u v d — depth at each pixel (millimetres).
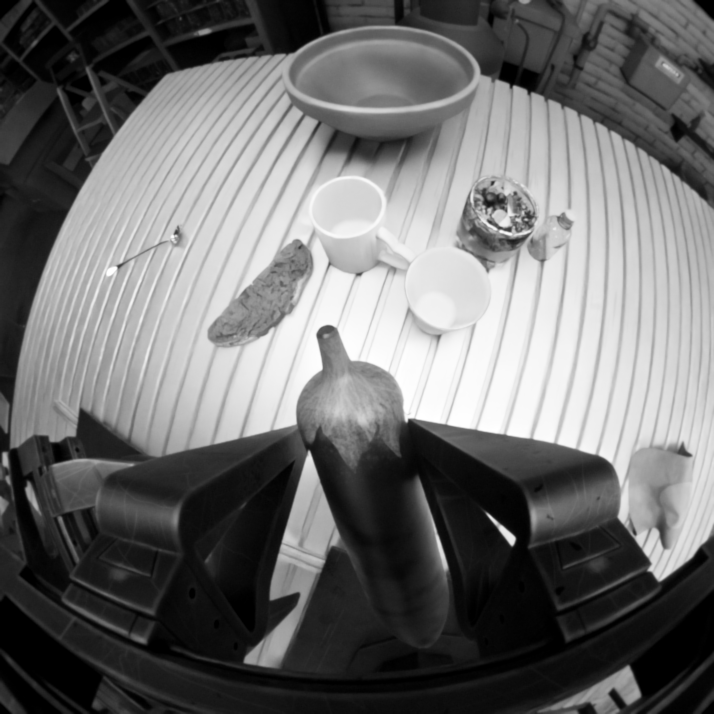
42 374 453
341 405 81
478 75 288
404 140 422
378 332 390
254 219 428
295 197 426
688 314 340
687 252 353
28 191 1237
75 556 82
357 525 98
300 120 453
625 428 340
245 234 427
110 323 439
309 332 411
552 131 402
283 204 426
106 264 457
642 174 381
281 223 422
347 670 304
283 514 84
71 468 82
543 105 411
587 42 620
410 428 110
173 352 417
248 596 60
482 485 54
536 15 496
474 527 72
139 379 419
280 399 394
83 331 446
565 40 553
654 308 357
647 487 310
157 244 438
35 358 463
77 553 83
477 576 61
